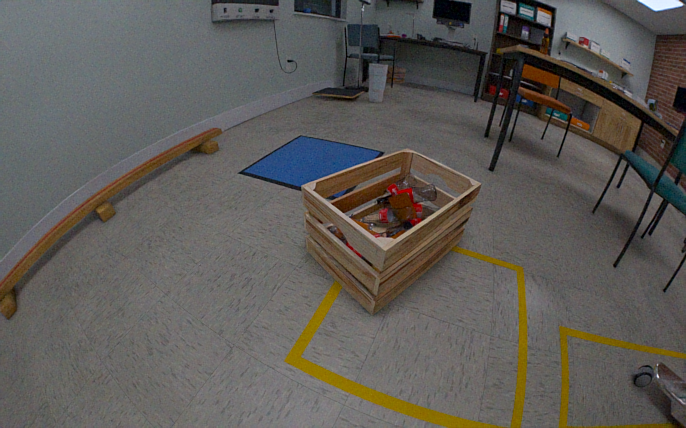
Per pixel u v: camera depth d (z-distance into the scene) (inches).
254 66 71.82
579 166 66.82
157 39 39.76
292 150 57.42
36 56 14.93
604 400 14.39
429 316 25.96
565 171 60.98
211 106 63.07
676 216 49.53
